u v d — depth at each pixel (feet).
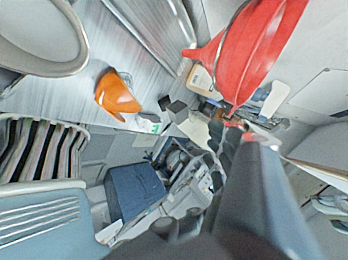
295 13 0.409
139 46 0.663
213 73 0.475
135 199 4.071
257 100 0.747
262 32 0.271
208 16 0.660
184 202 6.556
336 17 0.383
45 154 1.101
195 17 0.715
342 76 0.535
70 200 0.898
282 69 0.700
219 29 0.698
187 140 8.187
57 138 1.245
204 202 7.390
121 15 0.492
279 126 0.846
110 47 0.574
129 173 5.008
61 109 0.582
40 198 0.791
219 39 0.431
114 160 4.774
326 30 0.426
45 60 0.416
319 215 2.221
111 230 2.773
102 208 4.018
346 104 0.660
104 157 4.272
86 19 0.468
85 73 0.565
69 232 0.728
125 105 0.665
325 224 2.025
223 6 0.561
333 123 0.881
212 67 0.498
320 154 0.753
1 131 0.968
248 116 1.036
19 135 1.009
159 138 6.269
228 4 0.540
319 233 2.006
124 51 0.626
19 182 0.750
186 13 0.684
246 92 0.655
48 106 0.541
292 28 0.448
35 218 0.682
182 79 1.086
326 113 0.823
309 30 0.455
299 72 0.652
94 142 3.612
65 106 0.586
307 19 0.429
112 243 2.695
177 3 0.630
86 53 0.345
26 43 0.379
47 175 0.912
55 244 0.646
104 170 4.704
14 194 0.723
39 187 0.808
